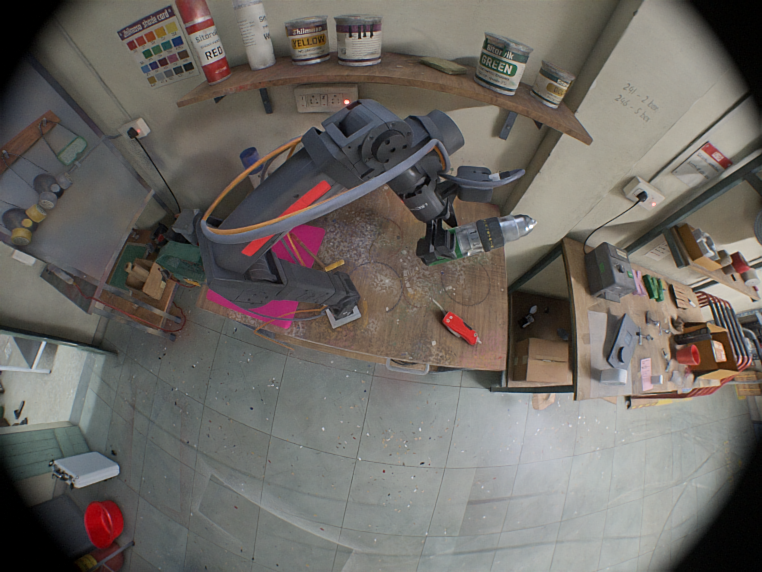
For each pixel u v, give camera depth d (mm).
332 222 771
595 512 797
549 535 785
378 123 184
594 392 575
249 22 267
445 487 1052
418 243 355
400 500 1021
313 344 1229
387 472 1110
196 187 1031
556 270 1142
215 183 993
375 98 557
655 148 347
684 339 564
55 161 388
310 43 321
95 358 1212
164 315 1268
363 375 1369
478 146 634
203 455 1053
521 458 1096
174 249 776
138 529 669
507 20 271
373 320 642
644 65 185
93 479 628
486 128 566
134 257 1429
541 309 1377
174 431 1092
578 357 637
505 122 512
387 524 941
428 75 329
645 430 1011
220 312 637
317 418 1248
